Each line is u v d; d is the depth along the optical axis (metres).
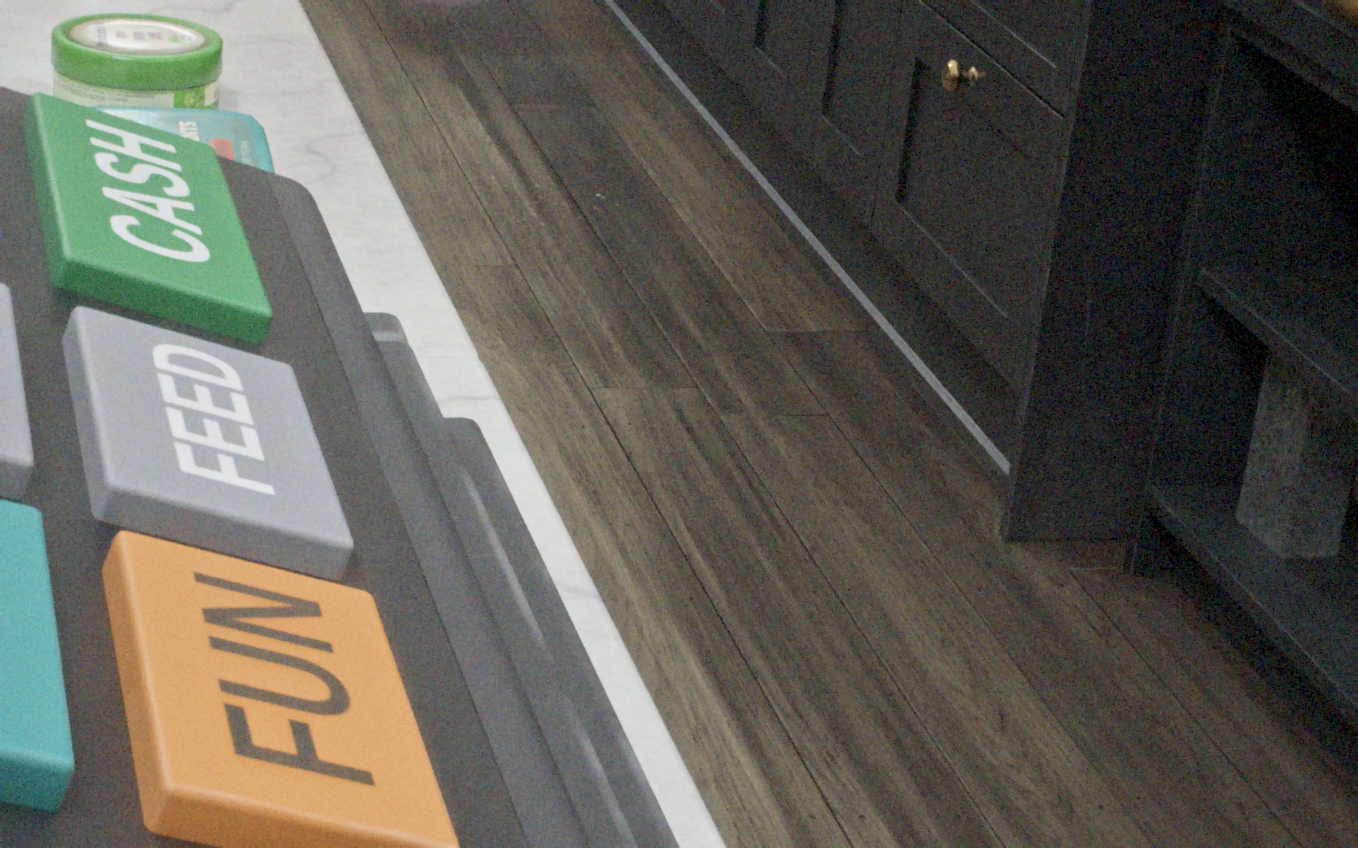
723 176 4.014
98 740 0.287
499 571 0.438
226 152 0.893
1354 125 2.791
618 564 2.846
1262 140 2.774
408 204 3.778
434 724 0.319
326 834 0.279
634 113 4.249
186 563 0.320
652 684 2.623
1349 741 2.594
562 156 4.029
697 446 3.134
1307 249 2.832
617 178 3.962
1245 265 2.823
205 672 0.297
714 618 2.757
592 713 0.429
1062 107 2.836
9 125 0.461
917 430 3.235
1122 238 2.877
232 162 0.491
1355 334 2.671
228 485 0.345
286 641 0.310
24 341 0.378
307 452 0.365
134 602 0.307
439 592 0.361
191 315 0.407
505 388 3.234
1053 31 2.878
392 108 4.157
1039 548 2.976
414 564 0.359
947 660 2.724
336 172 0.953
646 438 3.141
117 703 0.296
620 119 4.215
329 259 0.471
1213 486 2.909
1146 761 2.582
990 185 3.037
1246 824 2.497
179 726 0.284
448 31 4.558
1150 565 2.933
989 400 3.197
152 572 0.315
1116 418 2.956
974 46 3.059
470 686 0.338
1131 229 2.875
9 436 0.334
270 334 0.417
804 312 3.548
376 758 0.294
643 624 2.731
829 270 3.698
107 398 0.356
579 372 3.300
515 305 3.476
